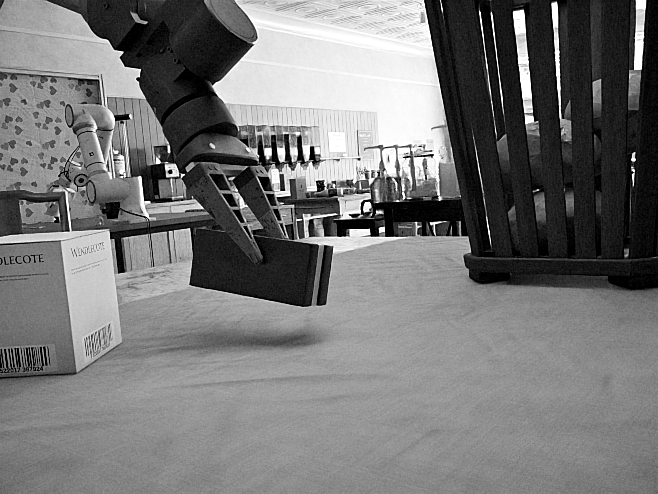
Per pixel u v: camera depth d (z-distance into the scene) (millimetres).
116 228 3045
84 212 4240
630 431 320
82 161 4225
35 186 3979
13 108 3868
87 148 3124
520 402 369
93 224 3303
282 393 415
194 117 548
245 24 557
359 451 320
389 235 3526
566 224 674
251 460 319
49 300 489
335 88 9920
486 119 695
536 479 279
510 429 333
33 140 3966
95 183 3051
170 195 7211
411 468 298
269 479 297
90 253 532
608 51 611
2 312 492
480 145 706
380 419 359
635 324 517
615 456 295
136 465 323
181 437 355
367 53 10594
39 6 6212
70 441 361
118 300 818
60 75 4059
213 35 529
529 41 890
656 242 651
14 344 495
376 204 3516
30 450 353
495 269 721
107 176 3103
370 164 10630
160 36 574
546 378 406
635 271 639
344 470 301
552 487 271
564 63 863
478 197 787
